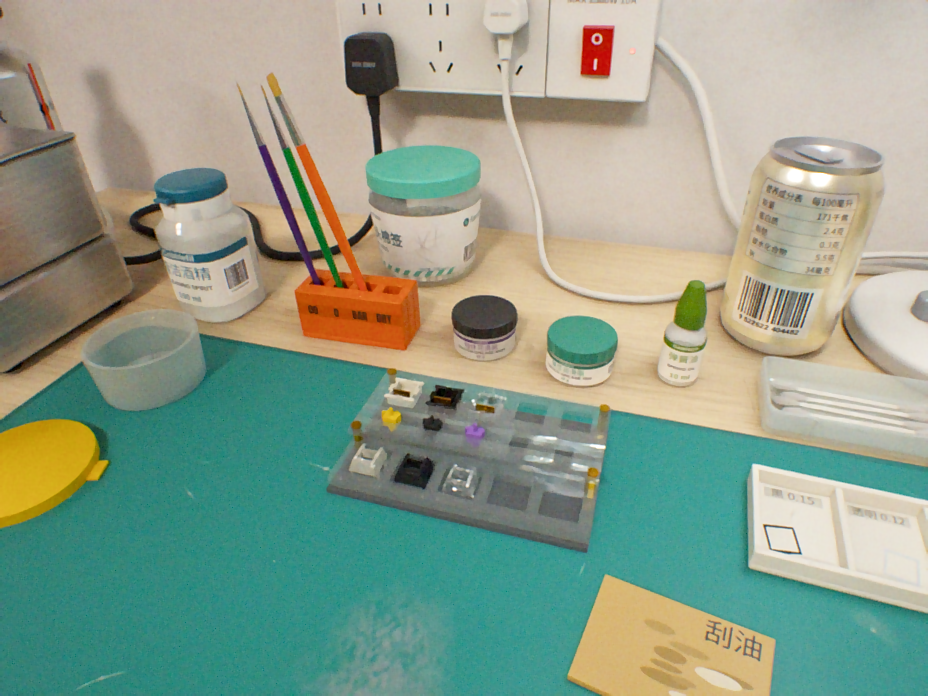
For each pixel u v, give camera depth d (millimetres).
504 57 409
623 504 266
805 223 307
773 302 336
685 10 404
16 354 354
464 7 415
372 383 341
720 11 398
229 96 548
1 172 327
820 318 336
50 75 597
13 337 350
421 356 367
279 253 476
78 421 319
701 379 343
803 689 198
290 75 518
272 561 245
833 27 383
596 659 206
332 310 368
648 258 469
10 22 577
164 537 256
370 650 213
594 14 393
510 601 228
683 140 450
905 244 440
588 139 471
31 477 277
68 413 324
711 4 397
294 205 592
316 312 373
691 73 408
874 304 369
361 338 375
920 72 381
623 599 225
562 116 467
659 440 298
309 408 324
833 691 198
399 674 206
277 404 327
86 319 395
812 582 230
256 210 568
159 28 532
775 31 394
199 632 220
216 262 378
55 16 558
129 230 536
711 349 367
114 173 642
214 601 230
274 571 241
